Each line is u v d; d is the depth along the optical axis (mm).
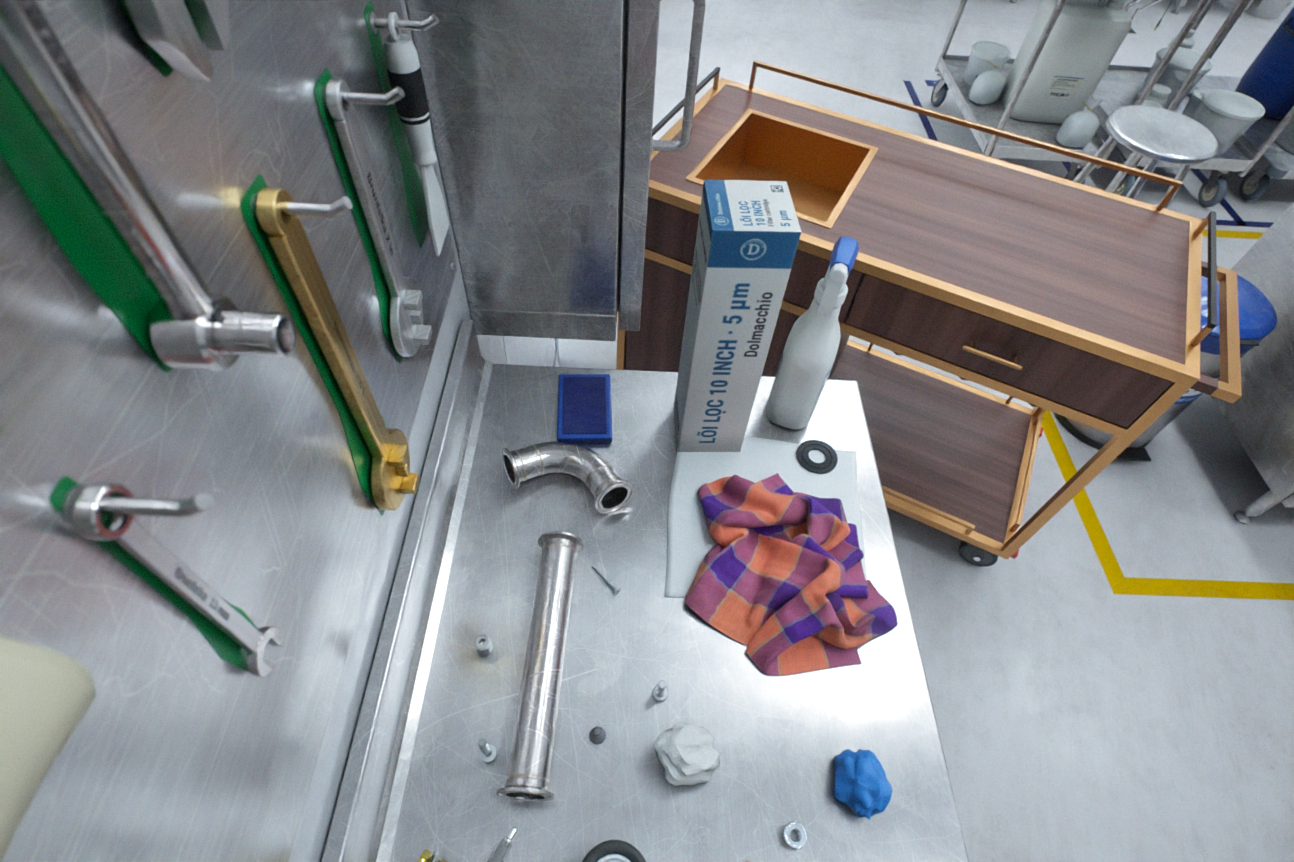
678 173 1426
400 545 668
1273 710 1592
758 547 771
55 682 180
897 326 1344
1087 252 1332
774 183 639
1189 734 1549
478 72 667
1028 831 1411
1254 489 1987
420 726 639
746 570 748
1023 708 1566
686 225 1417
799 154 1610
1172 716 1572
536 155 736
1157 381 1171
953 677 1601
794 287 1397
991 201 1423
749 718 659
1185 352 1170
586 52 650
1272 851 1412
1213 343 1678
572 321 931
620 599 727
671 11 3829
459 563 743
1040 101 2771
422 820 593
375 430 517
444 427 755
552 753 631
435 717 645
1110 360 1186
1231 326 1294
